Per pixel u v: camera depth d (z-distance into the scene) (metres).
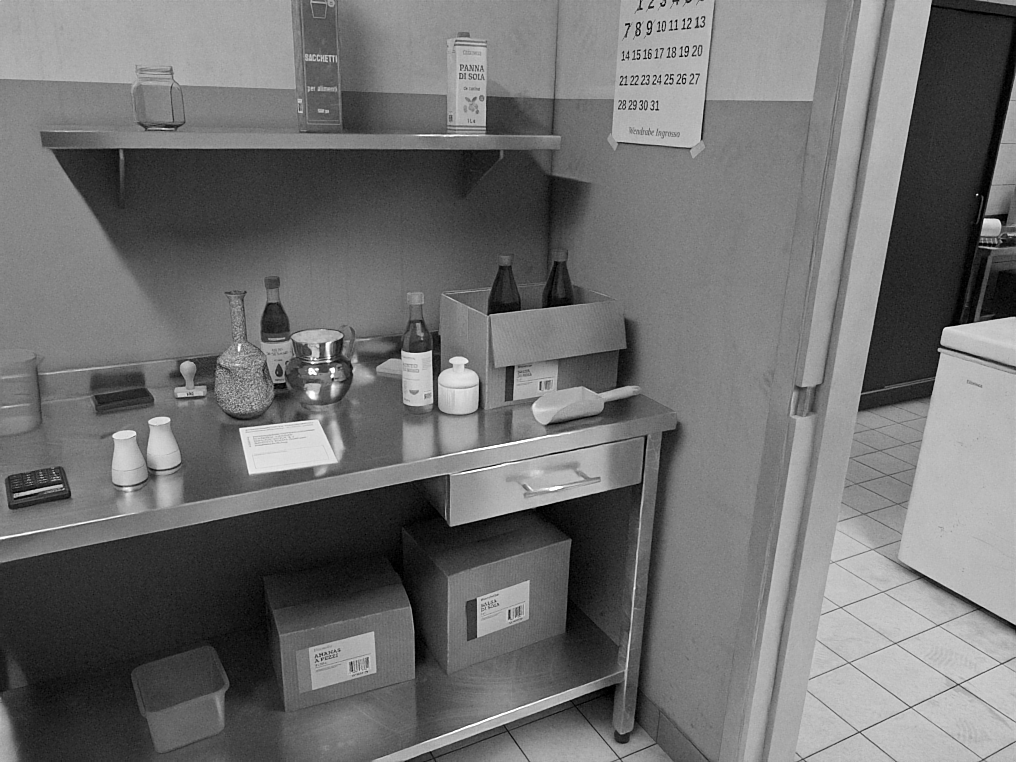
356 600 1.795
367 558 1.959
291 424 1.551
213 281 1.752
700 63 1.533
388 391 1.750
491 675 1.866
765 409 1.508
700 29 1.521
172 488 1.288
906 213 3.881
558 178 2.043
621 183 1.811
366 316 1.945
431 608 1.879
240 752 1.625
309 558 2.071
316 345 1.572
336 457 1.417
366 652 1.768
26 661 1.809
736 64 1.460
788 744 1.725
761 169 1.440
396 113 1.831
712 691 1.759
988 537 2.455
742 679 1.653
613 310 1.741
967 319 4.598
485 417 1.620
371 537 2.140
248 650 1.926
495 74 1.914
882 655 2.321
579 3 1.864
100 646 1.879
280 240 1.794
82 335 1.662
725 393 1.599
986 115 3.978
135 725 1.687
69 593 1.808
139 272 1.677
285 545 2.027
